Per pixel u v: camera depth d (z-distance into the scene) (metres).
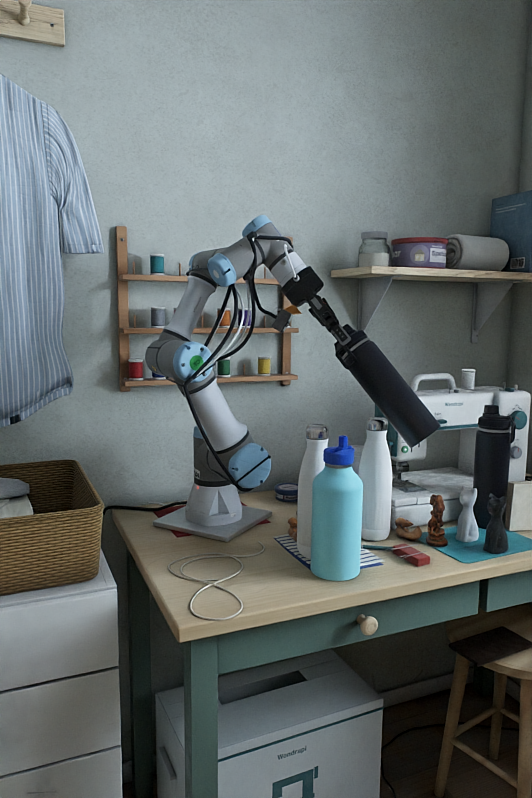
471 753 1.466
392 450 1.375
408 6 1.615
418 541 1.270
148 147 1.403
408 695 1.921
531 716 1.341
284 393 1.623
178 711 1.402
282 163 1.535
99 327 1.413
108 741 1.070
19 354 1.292
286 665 1.588
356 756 1.445
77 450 1.431
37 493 1.353
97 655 1.041
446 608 1.174
